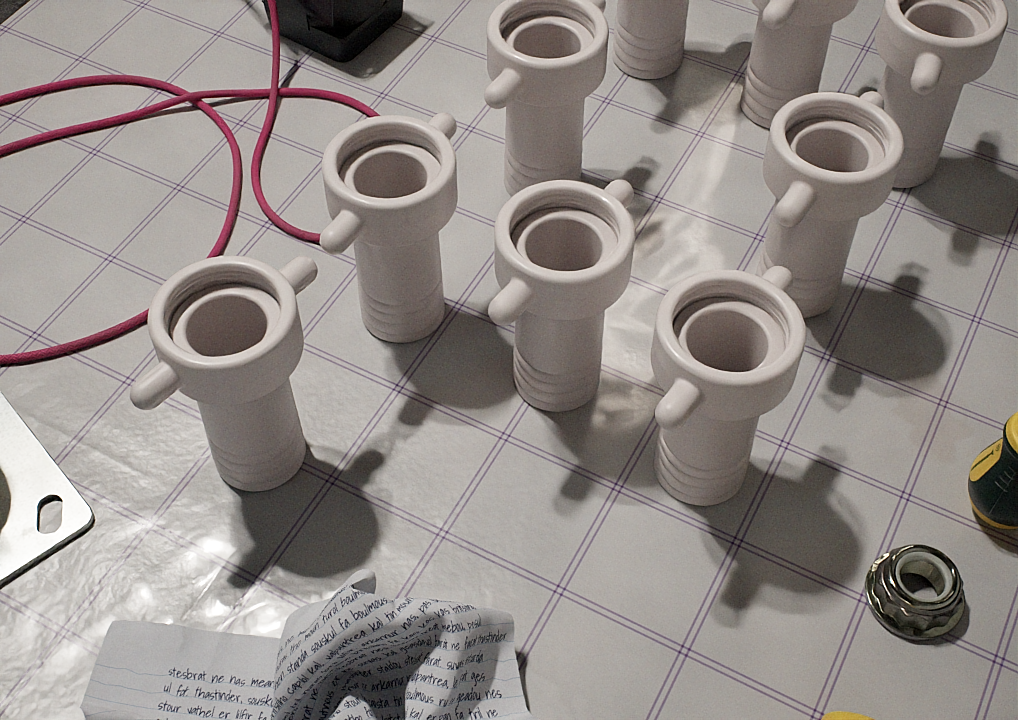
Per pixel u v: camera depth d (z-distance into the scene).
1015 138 0.700
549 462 0.571
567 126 0.626
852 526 0.552
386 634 0.471
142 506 0.557
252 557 0.542
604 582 0.535
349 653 0.480
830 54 0.742
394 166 0.569
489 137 0.699
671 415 0.474
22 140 0.690
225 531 0.549
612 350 0.610
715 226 0.659
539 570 0.538
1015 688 0.507
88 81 0.721
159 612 0.526
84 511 0.551
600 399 0.592
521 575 0.537
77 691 0.505
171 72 0.731
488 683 0.491
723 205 0.668
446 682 0.471
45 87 0.717
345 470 0.568
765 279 0.504
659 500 0.559
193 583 0.534
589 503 0.558
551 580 0.536
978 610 0.528
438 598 0.530
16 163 0.686
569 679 0.509
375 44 0.746
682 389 0.480
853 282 0.636
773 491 0.562
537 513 0.555
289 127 0.703
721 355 0.531
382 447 0.576
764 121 0.700
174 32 0.752
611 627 0.523
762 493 0.562
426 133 0.555
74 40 0.748
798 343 0.484
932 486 0.564
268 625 0.523
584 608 0.528
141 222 0.660
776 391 0.484
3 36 0.750
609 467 0.570
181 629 0.518
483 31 0.754
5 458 0.567
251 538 0.547
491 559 0.542
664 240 0.653
